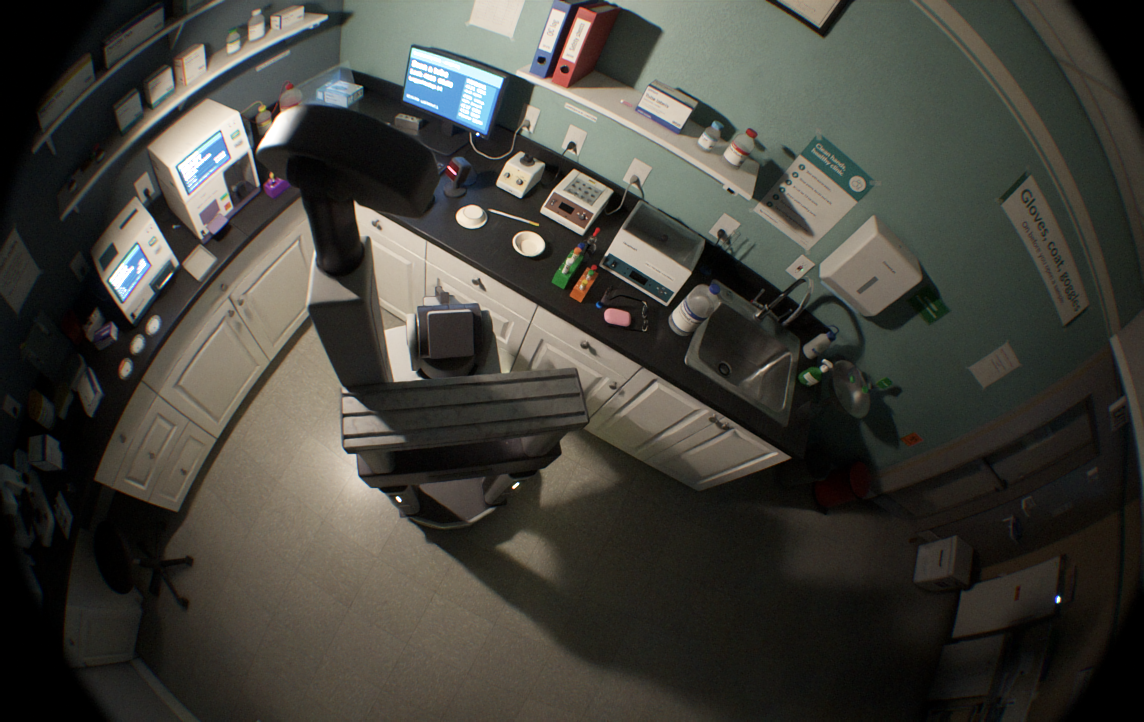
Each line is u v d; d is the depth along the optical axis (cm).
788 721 167.4
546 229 153.6
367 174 31.5
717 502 226.1
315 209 35.0
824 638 202.6
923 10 54.3
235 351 136.2
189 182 80.7
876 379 179.3
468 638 155.6
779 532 229.4
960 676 168.3
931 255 119.0
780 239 151.8
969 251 106.6
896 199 112.8
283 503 152.9
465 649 152.5
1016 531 179.1
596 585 185.7
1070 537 147.6
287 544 145.1
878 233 116.2
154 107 56.4
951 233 107.3
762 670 183.4
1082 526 131.6
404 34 134.0
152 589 89.2
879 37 72.7
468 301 163.0
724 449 168.7
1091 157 35.1
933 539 264.5
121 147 47.9
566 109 145.8
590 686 159.2
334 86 153.7
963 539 245.3
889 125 94.5
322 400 181.6
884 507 268.0
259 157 31.3
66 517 35.1
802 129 113.5
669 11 99.3
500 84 129.1
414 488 132.8
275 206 120.4
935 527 249.4
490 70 126.0
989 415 150.0
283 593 133.1
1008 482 187.3
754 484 239.1
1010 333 114.3
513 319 159.3
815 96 101.8
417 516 153.1
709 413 153.1
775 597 208.4
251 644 111.6
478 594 167.3
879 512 264.2
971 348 133.8
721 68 109.5
